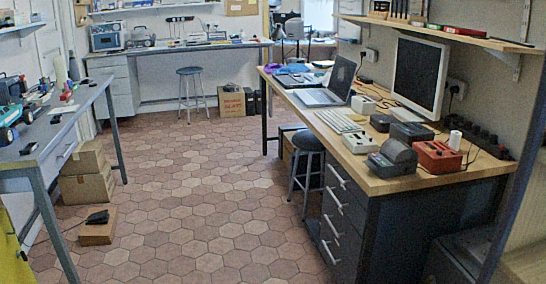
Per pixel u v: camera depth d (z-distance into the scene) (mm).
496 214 1380
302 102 1881
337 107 1818
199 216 2315
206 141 3483
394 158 1134
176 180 2762
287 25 2647
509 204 537
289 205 2437
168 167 2969
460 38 1177
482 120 1423
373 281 1340
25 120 1309
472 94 1465
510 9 1164
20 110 1295
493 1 1242
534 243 615
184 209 2389
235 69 4422
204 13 4037
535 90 1117
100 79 2240
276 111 4328
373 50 2276
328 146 1416
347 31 2667
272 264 1898
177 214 2333
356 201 1248
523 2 1094
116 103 3620
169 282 1756
